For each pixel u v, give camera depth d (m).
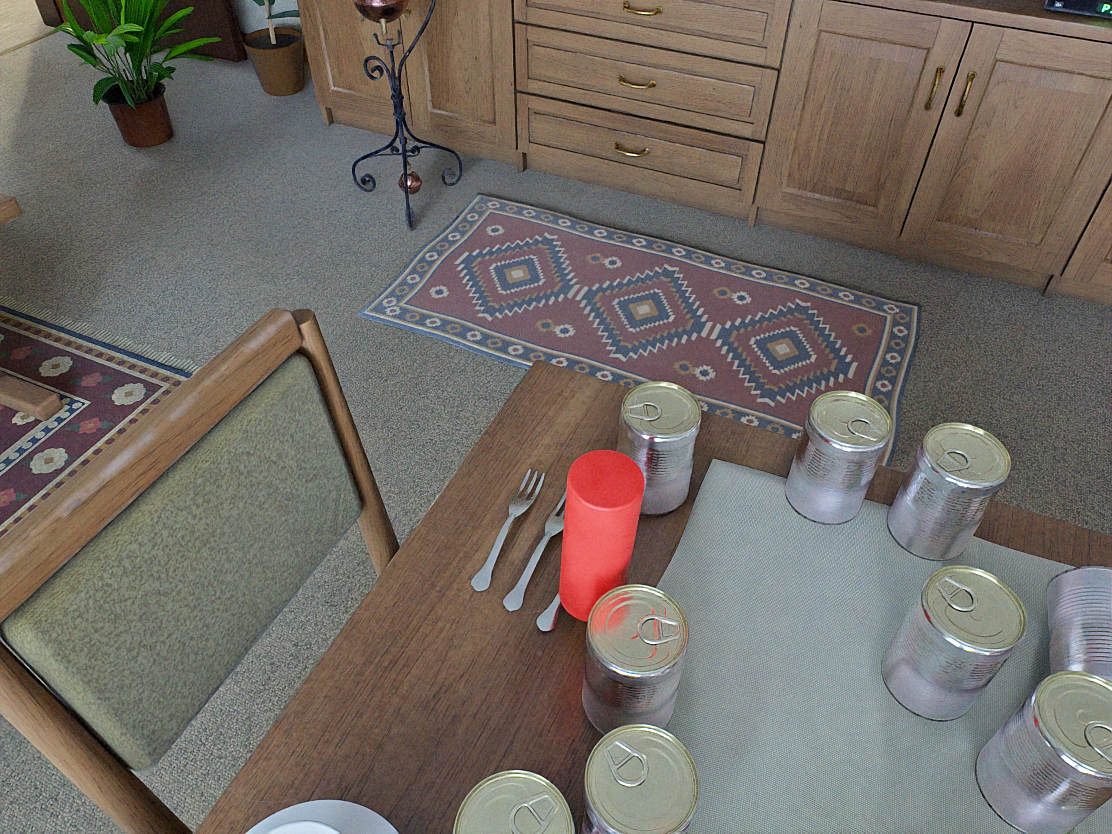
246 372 0.691
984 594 0.624
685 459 0.764
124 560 0.609
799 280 2.375
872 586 0.753
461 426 1.960
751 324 2.237
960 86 2.073
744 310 2.280
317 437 0.780
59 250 2.453
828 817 0.610
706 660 0.698
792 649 0.707
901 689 0.664
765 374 2.095
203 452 0.662
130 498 0.614
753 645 0.709
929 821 0.609
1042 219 2.202
